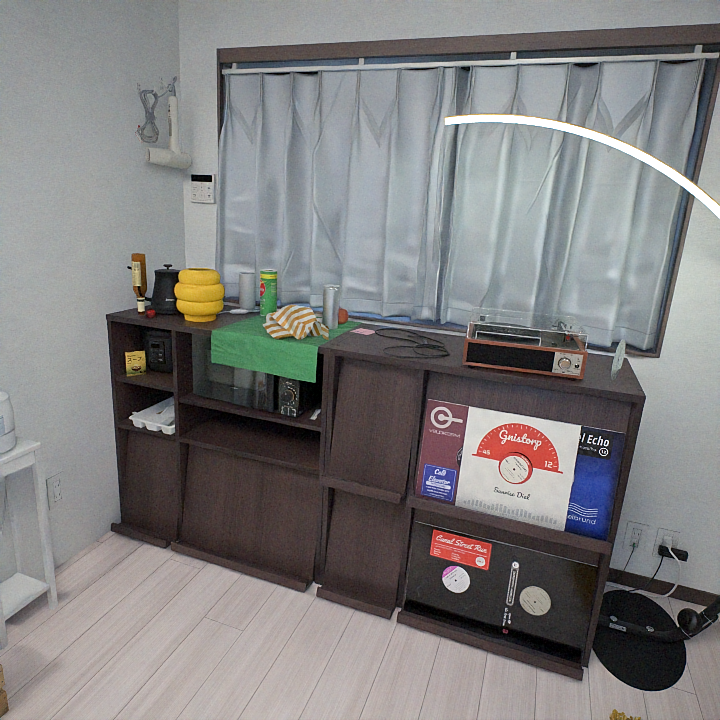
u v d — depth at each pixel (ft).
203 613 5.778
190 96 7.133
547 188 5.776
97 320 6.392
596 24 5.376
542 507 5.063
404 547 5.776
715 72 5.146
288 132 6.685
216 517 6.663
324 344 5.657
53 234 5.663
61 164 5.632
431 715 4.760
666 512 6.243
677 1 5.109
